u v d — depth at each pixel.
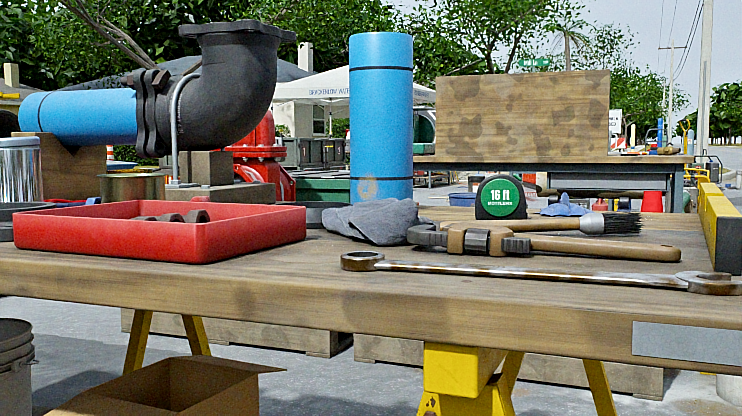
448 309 0.571
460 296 0.568
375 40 1.216
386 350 2.818
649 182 3.450
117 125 1.393
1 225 0.923
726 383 2.407
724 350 0.492
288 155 9.810
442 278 0.637
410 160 1.271
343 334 3.223
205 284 0.665
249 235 0.780
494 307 0.556
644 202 7.302
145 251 0.739
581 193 5.404
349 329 0.609
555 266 0.695
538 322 0.543
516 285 0.603
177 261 0.722
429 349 0.594
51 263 0.743
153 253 0.734
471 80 3.664
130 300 0.704
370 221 0.841
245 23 1.220
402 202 0.834
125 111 1.378
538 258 0.744
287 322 0.633
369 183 1.246
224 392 1.156
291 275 0.656
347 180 4.003
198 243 0.708
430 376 0.596
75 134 1.451
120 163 11.108
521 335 0.549
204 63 1.293
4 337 1.515
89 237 0.774
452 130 3.730
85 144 1.485
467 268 0.644
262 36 1.271
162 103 1.323
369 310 0.600
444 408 0.638
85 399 1.126
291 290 0.628
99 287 0.718
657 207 7.234
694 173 12.292
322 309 0.618
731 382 2.386
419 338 0.584
